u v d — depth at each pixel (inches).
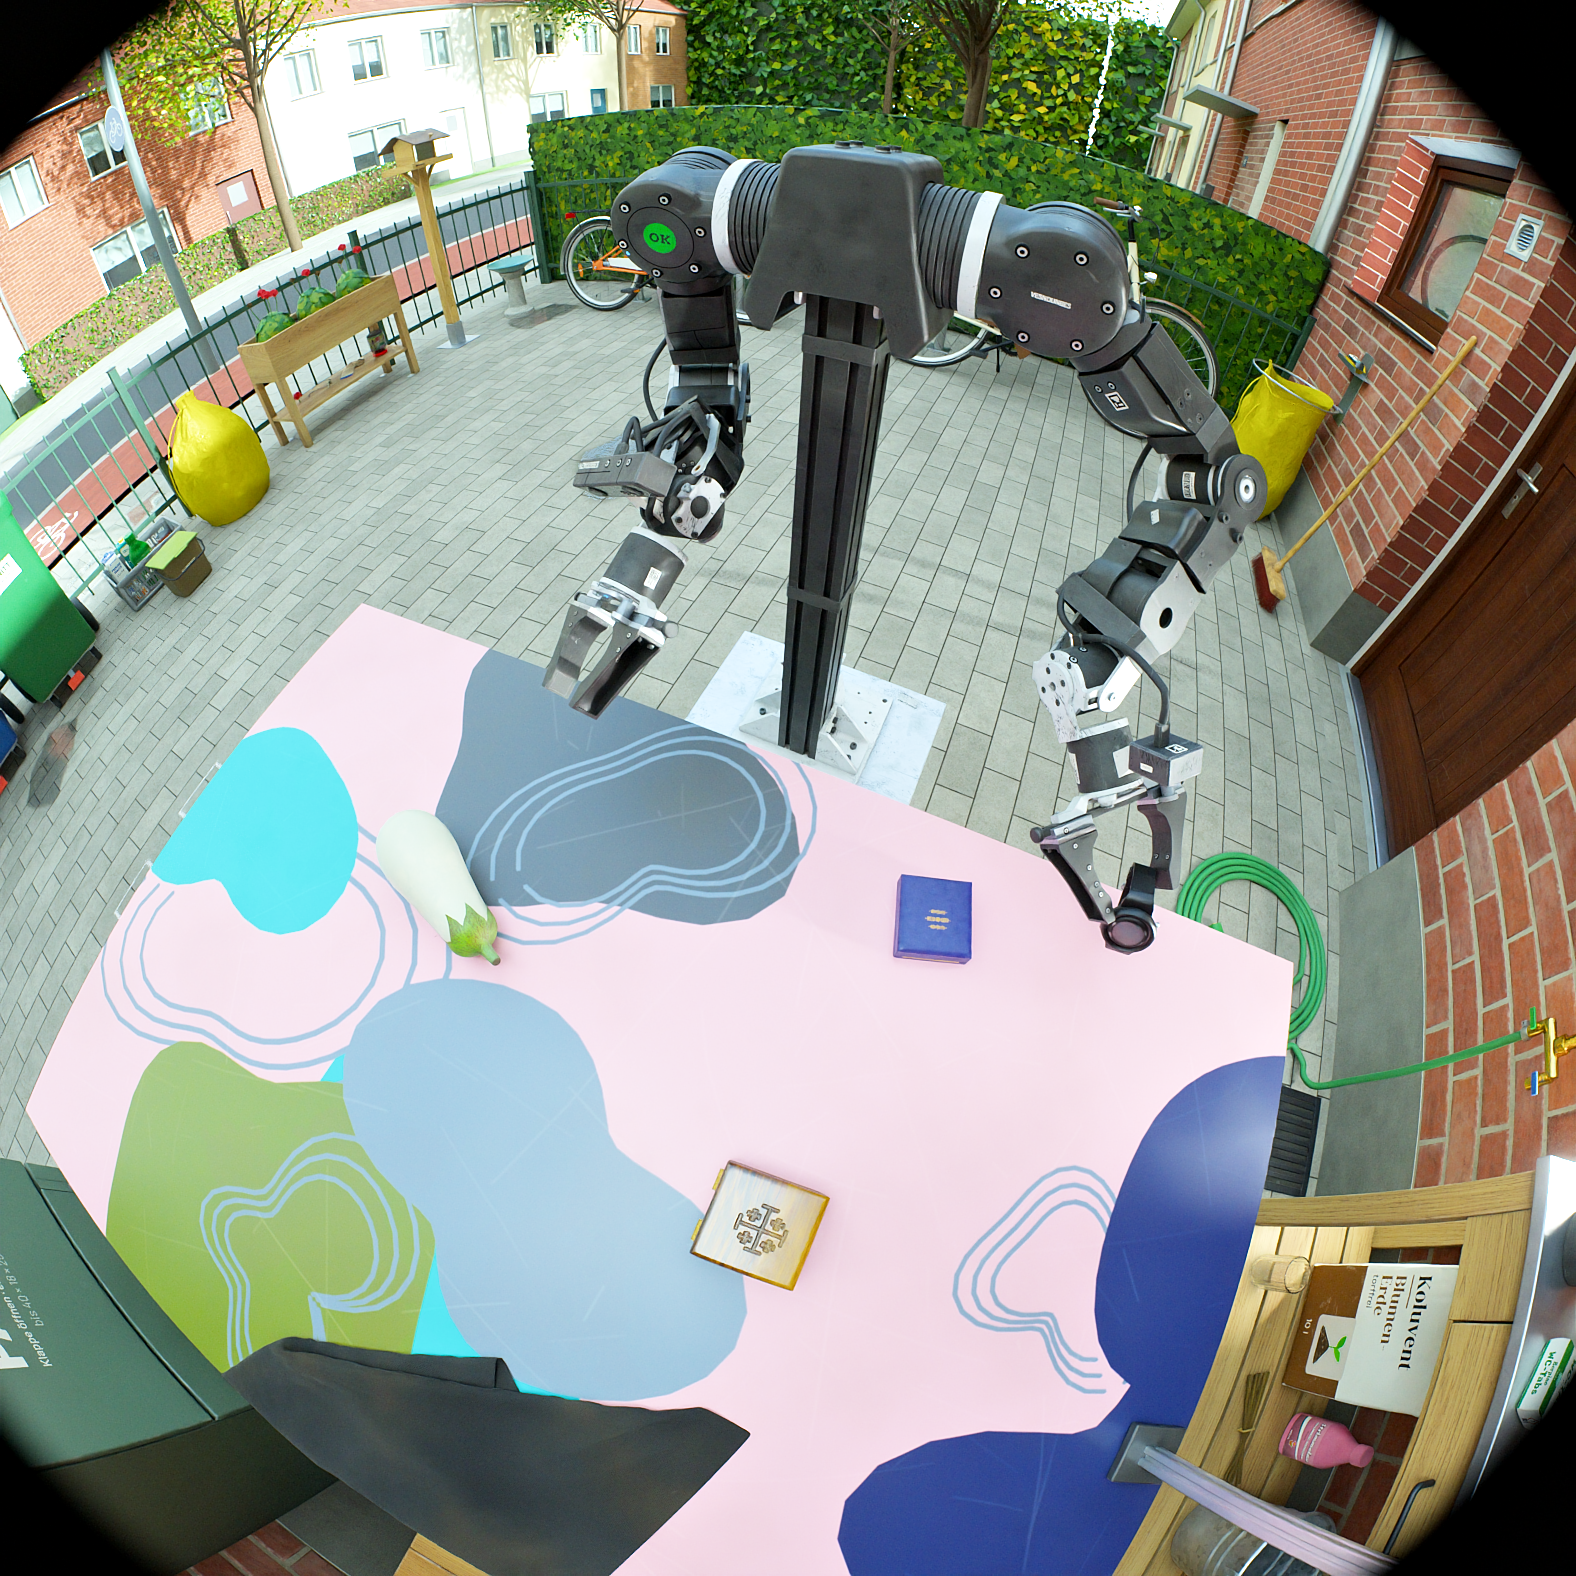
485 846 23.89
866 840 24.39
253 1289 14.38
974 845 24.35
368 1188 17.10
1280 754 62.28
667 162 14.19
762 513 79.34
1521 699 36.61
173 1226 14.88
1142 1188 17.59
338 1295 14.94
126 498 96.56
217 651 67.88
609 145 104.15
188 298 112.38
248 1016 19.71
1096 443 96.50
